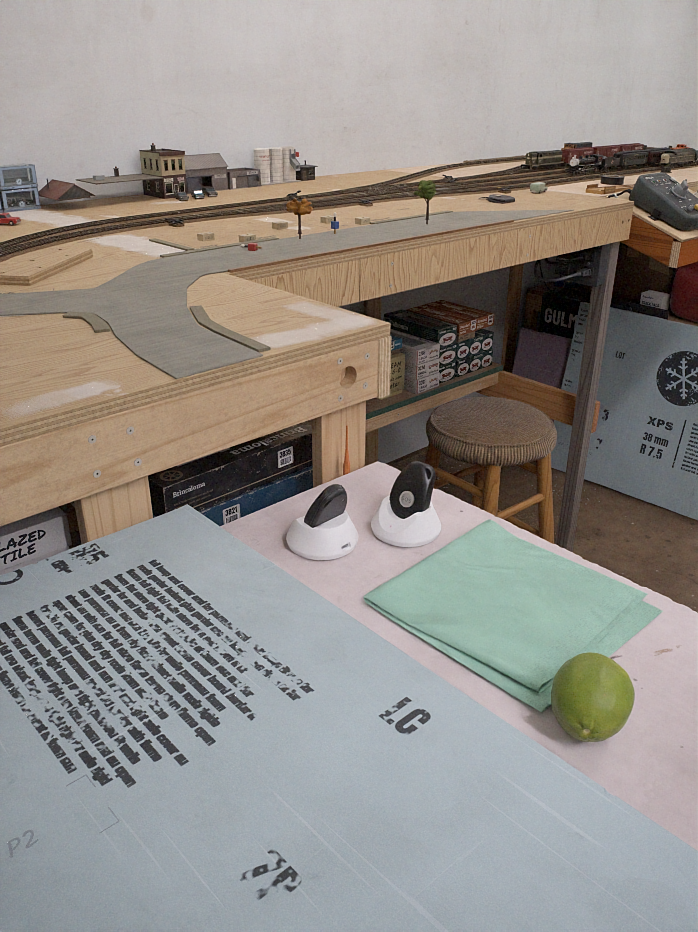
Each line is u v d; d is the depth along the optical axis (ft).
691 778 1.730
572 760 1.778
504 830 1.498
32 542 2.576
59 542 2.643
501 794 1.575
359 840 1.478
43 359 2.612
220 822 1.513
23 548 2.561
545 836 1.486
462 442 5.990
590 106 9.800
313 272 4.085
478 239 4.896
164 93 6.045
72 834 1.484
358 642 1.999
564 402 7.028
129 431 2.380
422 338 6.955
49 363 2.576
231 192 6.298
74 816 1.521
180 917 1.337
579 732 1.747
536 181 6.936
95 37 5.557
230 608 2.124
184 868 1.422
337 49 6.980
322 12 6.747
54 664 1.914
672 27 9.939
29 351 2.688
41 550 2.607
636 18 9.834
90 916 1.336
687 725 1.874
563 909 1.352
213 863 1.432
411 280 4.608
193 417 2.526
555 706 1.796
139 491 2.556
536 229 5.270
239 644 1.990
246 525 2.704
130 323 2.960
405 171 7.713
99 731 1.721
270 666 1.917
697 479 8.330
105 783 1.592
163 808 1.540
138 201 5.856
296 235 4.619
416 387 6.774
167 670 1.901
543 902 1.364
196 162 6.209
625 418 8.782
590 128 9.954
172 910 1.349
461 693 1.835
